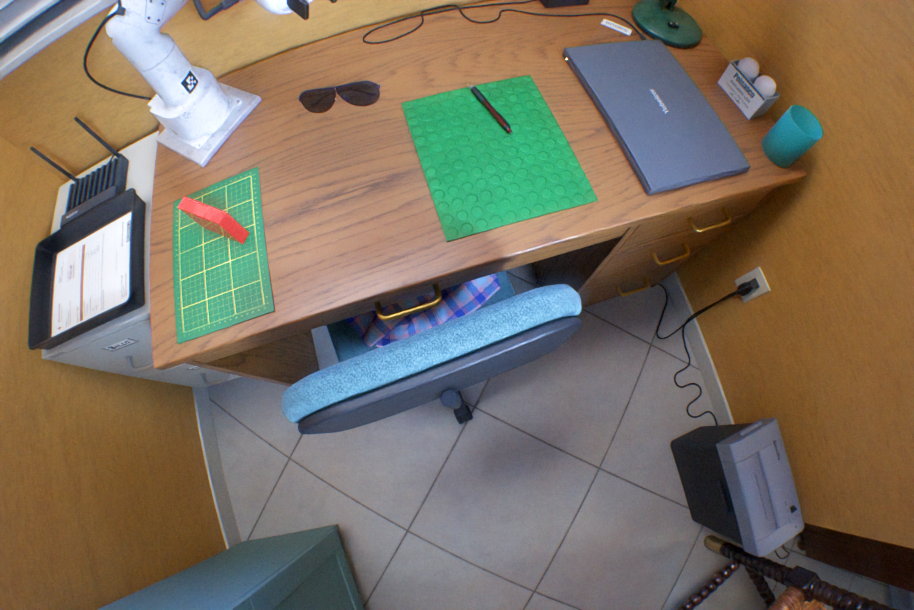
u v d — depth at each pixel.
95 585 0.524
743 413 1.048
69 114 0.601
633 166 0.587
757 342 0.931
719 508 0.913
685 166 0.572
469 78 0.654
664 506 1.115
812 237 0.667
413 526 1.124
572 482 1.152
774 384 0.890
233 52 0.683
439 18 0.709
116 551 0.622
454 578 1.075
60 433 0.596
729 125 0.626
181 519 0.887
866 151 0.477
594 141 0.611
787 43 0.547
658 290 1.318
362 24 0.741
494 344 0.381
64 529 0.515
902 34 0.328
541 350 0.511
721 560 1.047
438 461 1.181
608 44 0.654
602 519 1.115
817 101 0.541
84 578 0.507
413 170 0.599
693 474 1.039
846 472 0.656
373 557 1.096
